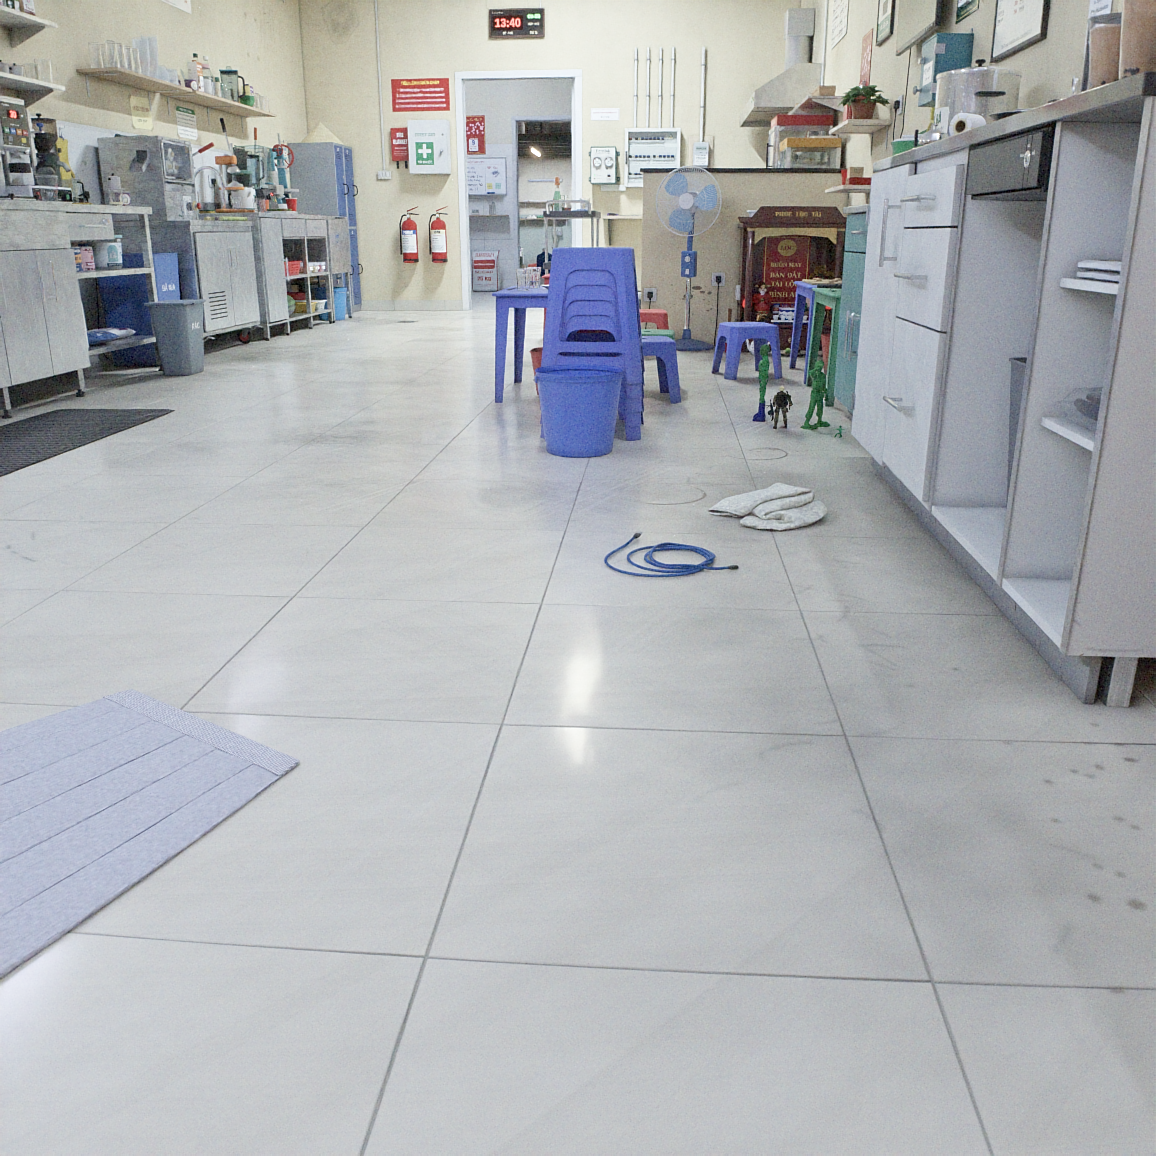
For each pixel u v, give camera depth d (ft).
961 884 3.587
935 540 7.658
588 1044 2.882
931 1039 2.883
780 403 11.880
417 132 29.024
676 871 3.682
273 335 23.718
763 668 5.406
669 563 7.137
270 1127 2.594
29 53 16.353
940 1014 2.978
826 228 19.062
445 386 15.464
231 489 9.248
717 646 5.696
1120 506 4.563
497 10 28.106
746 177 20.120
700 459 10.411
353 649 5.667
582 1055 2.842
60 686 5.190
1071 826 3.932
